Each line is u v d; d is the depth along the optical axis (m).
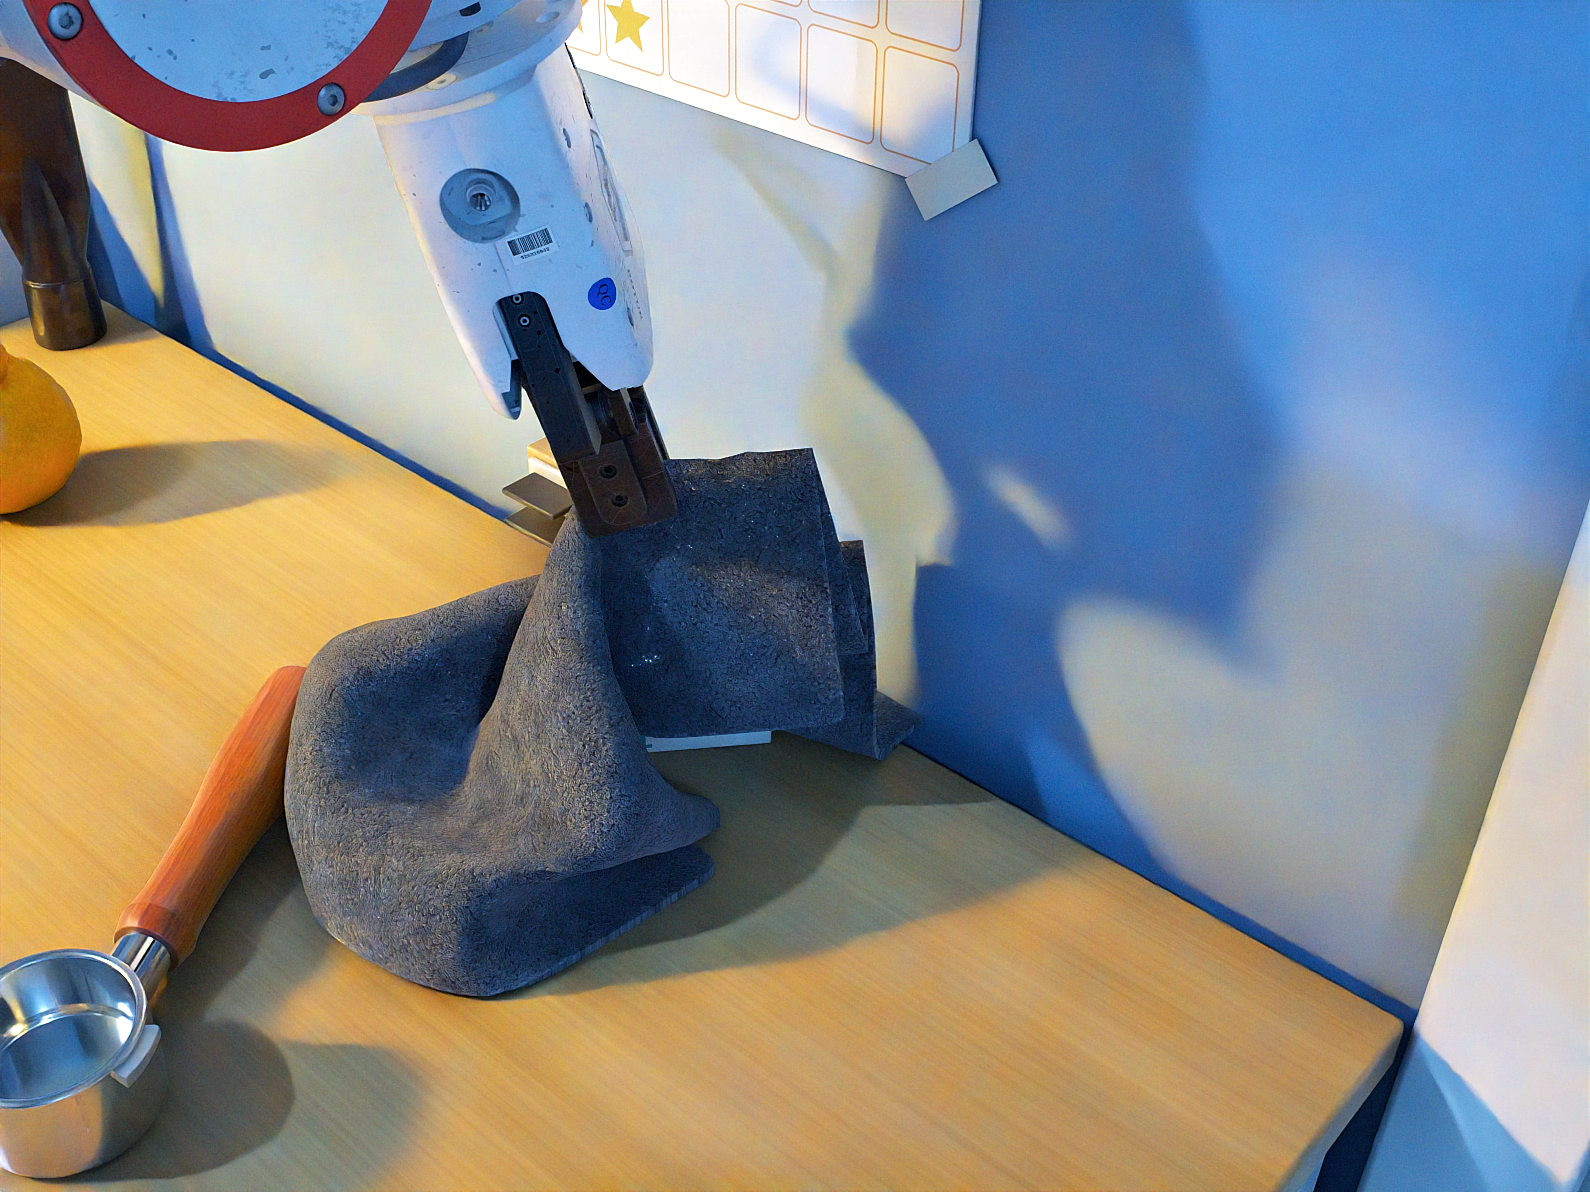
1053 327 0.554
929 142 0.553
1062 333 0.553
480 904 0.552
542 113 0.454
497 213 0.474
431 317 0.786
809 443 0.655
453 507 0.796
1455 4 0.426
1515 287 0.448
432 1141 0.516
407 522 0.786
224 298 0.906
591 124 0.509
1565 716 0.474
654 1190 0.503
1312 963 0.600
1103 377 0.550
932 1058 0.544
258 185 0.835
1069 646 0.611
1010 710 0.645
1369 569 0.515
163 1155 0.509
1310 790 0.567
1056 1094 0.534
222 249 0.885
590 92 0.650
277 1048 0.543
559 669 0.574
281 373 0.900
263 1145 0.513
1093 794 0.636
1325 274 0.483
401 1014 0.555
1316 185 0.473
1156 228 0.513
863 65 0.557
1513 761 0.492
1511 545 0.481
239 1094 0.528
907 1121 0.525
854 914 0.594
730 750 0.662
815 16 0.561
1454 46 0.431
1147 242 0.517
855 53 0.557
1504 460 0.471
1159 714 0.597
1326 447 0.507
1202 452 0.537
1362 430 0.496
